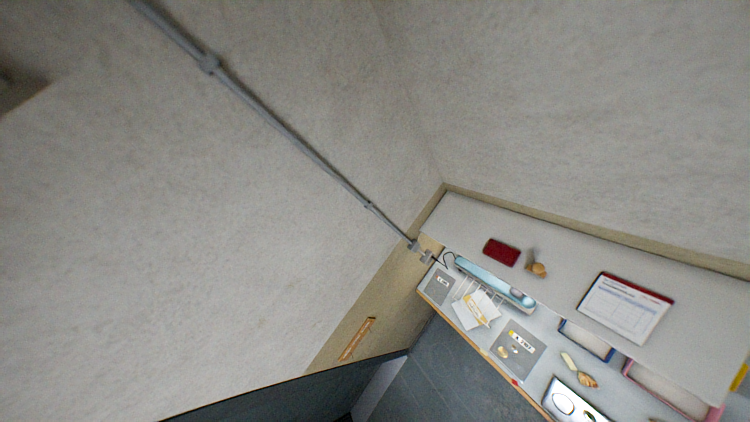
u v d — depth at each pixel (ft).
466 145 1.978
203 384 1.787
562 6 0.863
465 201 2.911
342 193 1.899
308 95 1.362
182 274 1.323
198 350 1.620
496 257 2.249
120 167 0.983
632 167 1.210
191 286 1.388
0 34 0.750
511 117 1.408
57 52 0.803
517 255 2.144
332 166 1.708
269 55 1.151
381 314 3.645
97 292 1.121
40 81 0.806
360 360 3.884
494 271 2.219
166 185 1.100
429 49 1.379
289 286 1.950
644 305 1.548
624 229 1.637
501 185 2.168
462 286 3.654
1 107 0.791
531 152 1.551
